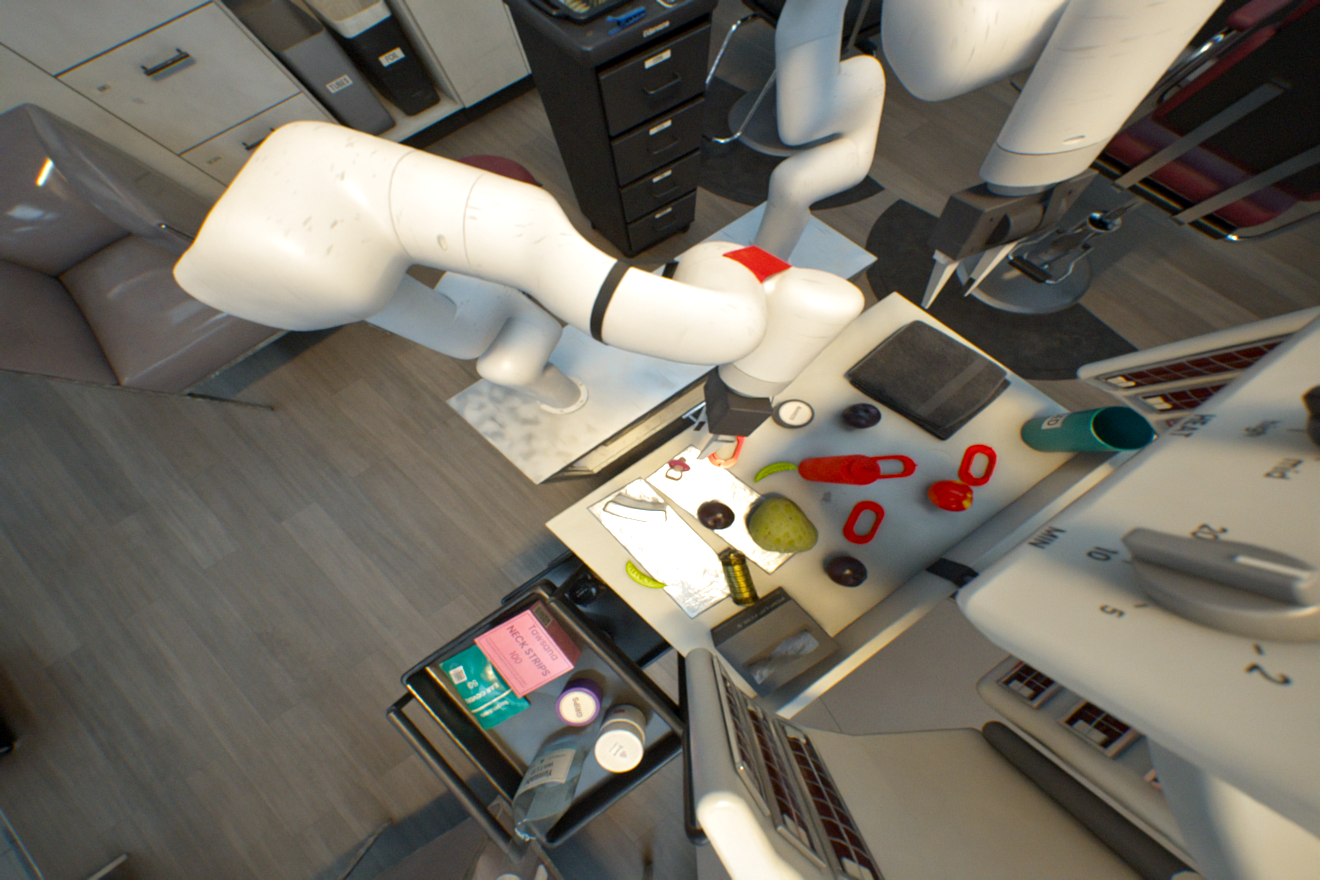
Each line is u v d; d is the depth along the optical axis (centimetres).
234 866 121.0
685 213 144.4
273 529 142.0
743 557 56.6
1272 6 74.6
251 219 18.1
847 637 55.2
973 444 62.5
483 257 23.1
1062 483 57.1
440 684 56.9
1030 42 25.3
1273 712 8.0
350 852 120.9
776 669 51.4
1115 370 45.1
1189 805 12.4
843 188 63.8
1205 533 11.4
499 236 22.0
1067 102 24.9
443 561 138.0
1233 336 35.5
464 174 21.2
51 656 135.3
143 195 89.5
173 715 130.3
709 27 85.3
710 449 45.8
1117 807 47.5
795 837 25.4
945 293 152.3
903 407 61.3
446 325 43.1
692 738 30.2
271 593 137.4
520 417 83.8
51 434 152.1
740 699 39.7
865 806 32.4
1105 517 13.5
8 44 95.3
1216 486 12.4
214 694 131.3
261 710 129.8
